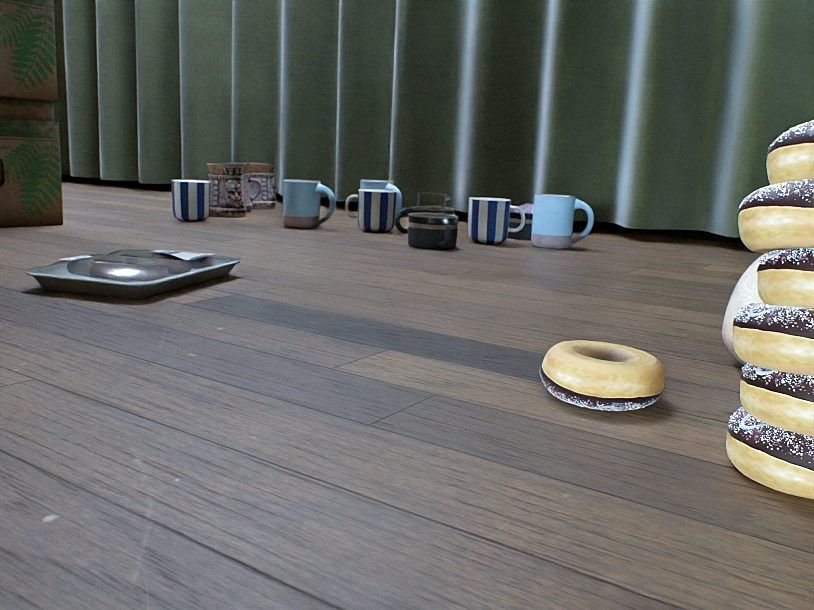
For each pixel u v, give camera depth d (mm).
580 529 358
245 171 2003
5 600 282
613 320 842
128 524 343
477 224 1522
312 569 313
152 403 504
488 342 714
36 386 527
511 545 340
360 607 288
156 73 2642
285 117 2293
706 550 343
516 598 299
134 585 296
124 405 497
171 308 798
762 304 425
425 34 2010
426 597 297
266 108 2432
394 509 369
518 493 393
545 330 776
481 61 1906
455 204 2077
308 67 2267
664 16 1633
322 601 291
